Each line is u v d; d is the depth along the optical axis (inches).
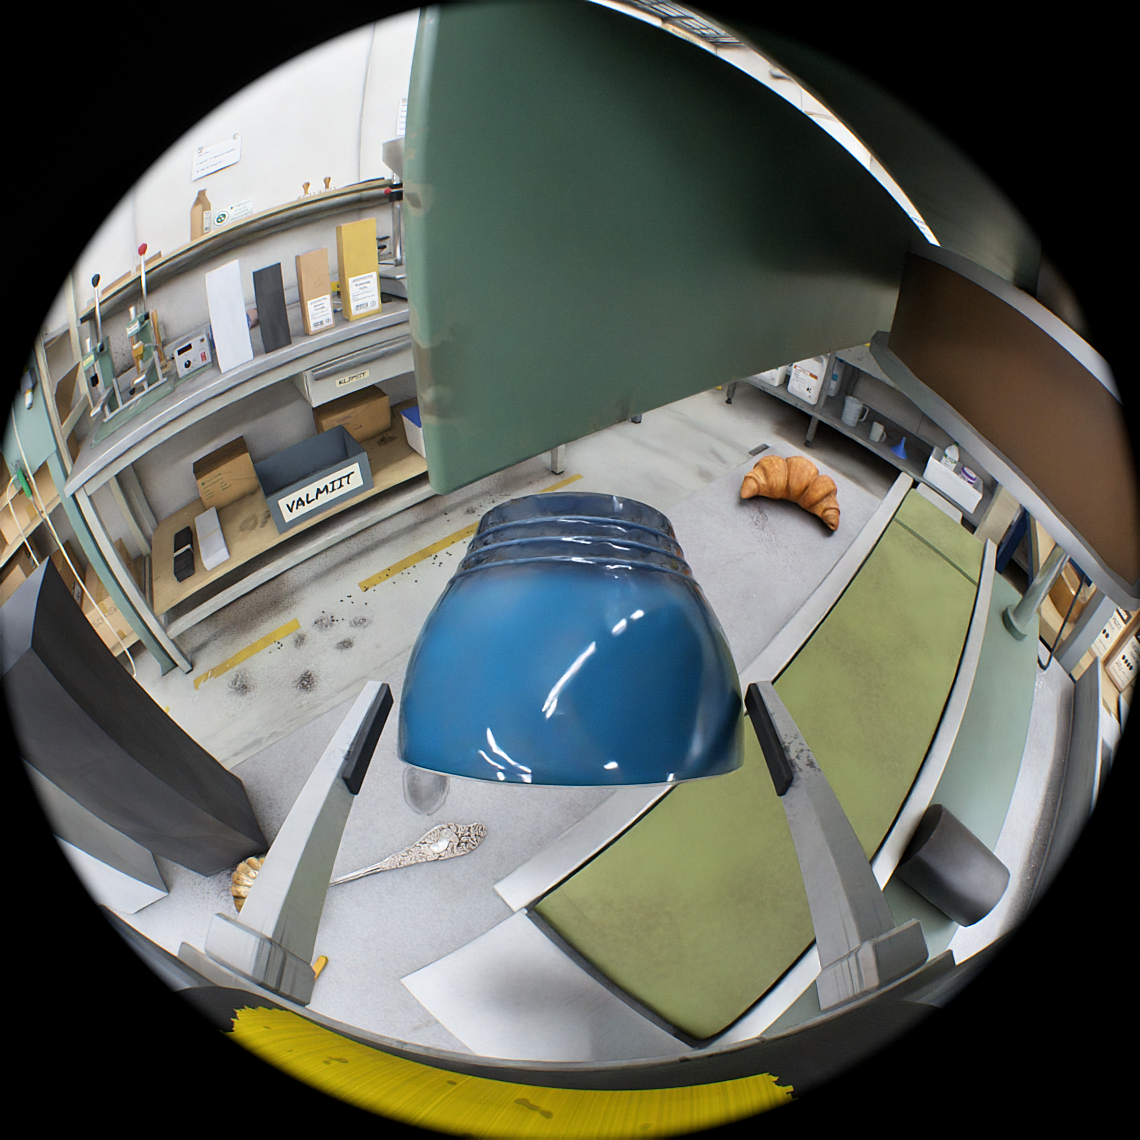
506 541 4.61
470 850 10.46
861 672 11.22
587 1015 5.56
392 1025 6.32
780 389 94.76
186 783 6.96
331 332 40.13
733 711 4.11
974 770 9.37
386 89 36.22
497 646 3.79
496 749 3.44
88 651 4.88
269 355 37.00
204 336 35.08
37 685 2.84
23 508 21.72
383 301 47.21
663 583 4.32
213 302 29.55
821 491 19.73
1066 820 6.77
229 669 49.44
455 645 3.99
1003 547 34.10
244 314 33.17
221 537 51.77
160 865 7.61
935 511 17.15
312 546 54.80
